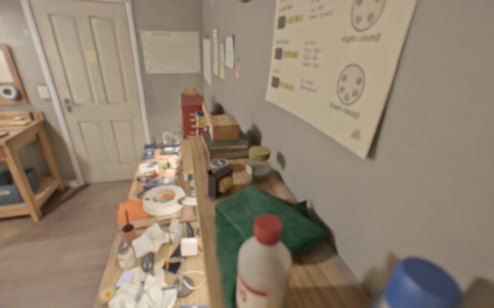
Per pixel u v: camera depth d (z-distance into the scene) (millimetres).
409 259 202
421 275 188
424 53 250
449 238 240
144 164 1718
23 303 1547
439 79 238
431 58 244
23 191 2085
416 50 258
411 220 280
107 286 867
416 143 266
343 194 400
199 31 2452
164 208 792
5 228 2142
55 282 1685
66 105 2364
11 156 1946
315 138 473
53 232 2114
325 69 418
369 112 321
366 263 358
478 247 217
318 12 426
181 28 2398
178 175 1604
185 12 2349
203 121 1176
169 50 2453
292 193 598
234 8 1038
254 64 820
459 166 227
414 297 181
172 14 2327
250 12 820
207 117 1110
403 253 294
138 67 2433
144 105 2606
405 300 187
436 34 238
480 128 208
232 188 609
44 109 2383
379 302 214
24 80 2241
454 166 231
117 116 2595
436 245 254
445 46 230
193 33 2445
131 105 2585
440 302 171
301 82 504
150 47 2397
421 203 266
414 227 277
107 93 2482
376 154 324
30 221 2231
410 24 263
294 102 540
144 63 2444
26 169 2364
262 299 270
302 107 507
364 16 323
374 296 348
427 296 174
